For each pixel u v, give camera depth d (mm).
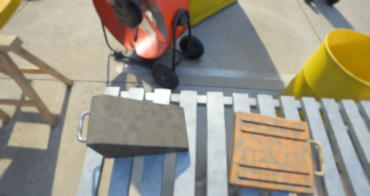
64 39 1577
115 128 375
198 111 1226
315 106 552
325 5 2056
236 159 432
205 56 1485
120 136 372
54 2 1921
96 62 1430
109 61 1436
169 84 1231
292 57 1525
